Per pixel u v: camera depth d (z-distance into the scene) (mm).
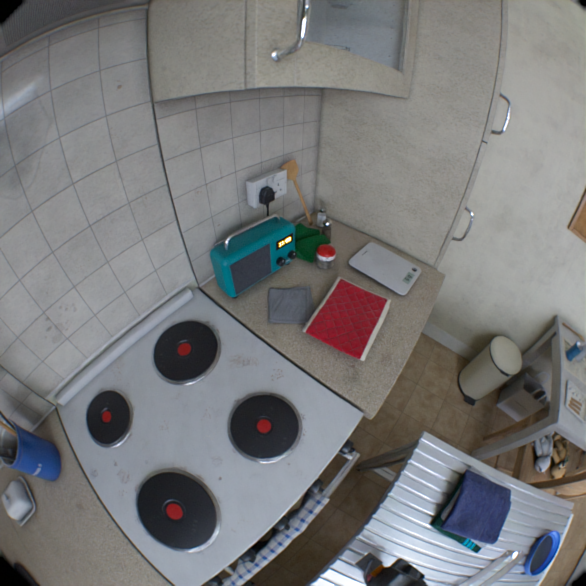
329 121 769
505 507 321
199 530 297
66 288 381
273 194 726
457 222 699
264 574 657
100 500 290
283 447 440
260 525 327
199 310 680
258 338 629
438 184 671
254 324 659
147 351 576
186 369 546
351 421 488
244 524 325
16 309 276
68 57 143
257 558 339
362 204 905
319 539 825
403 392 1421
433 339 1695
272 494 376
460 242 1195
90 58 182
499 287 1149
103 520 253
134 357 559
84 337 461
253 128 594
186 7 168
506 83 550
